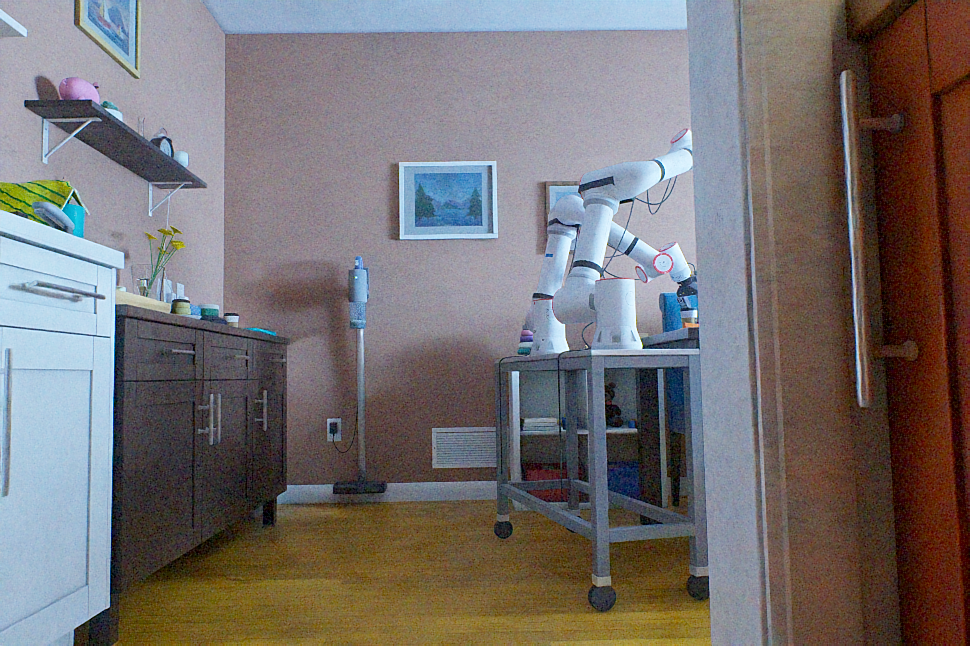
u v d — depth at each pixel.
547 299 2.622
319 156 3.720
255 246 3.681
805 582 0.540
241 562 2.447
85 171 2.362
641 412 2.916
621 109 3.765
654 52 3.790
